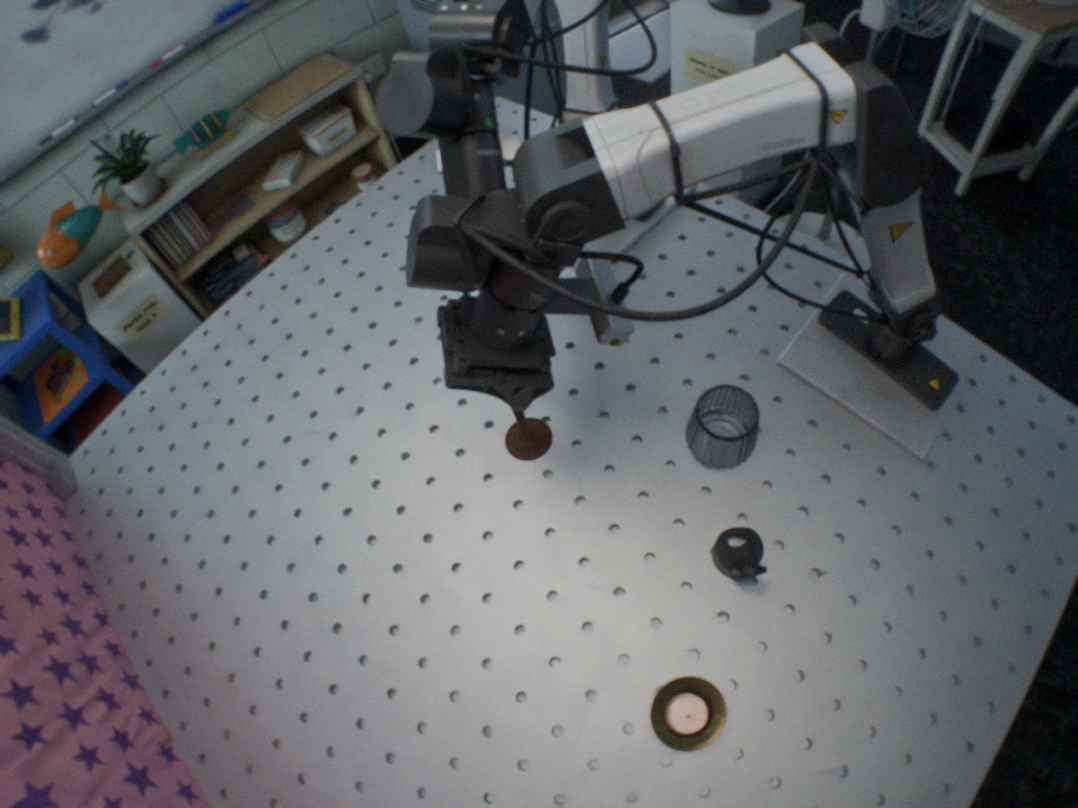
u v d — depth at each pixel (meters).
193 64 1.501
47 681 0.466
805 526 0.603
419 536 0.666
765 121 0.343
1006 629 0.497
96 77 1.304
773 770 0.482
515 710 0.554
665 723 0.523
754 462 0.650
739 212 0.849
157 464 0.776
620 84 2.408
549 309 0.495
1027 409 0.616
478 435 0.722
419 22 1.777
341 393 0.786
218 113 1.530
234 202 1.853
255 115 1.641
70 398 1.481
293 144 1.947
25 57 1.167
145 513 0.736
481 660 0.585
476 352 0.495
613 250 0.827
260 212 1.790
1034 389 0.627
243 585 0.662
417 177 1.005
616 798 0.494
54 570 0.614
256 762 0.548
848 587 0.561
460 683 0.575
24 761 0.387
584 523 0.646
